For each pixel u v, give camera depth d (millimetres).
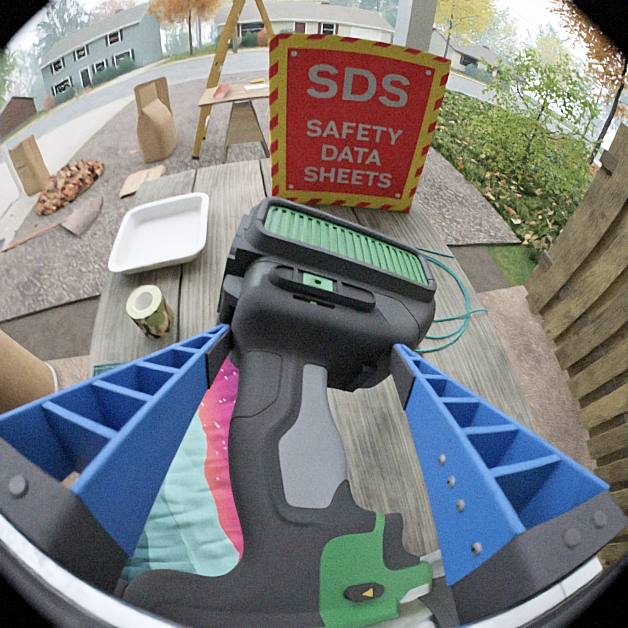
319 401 99
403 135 373
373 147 397
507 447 56
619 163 561
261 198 505
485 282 1632
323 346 107
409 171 429
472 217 1991
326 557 62
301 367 104
